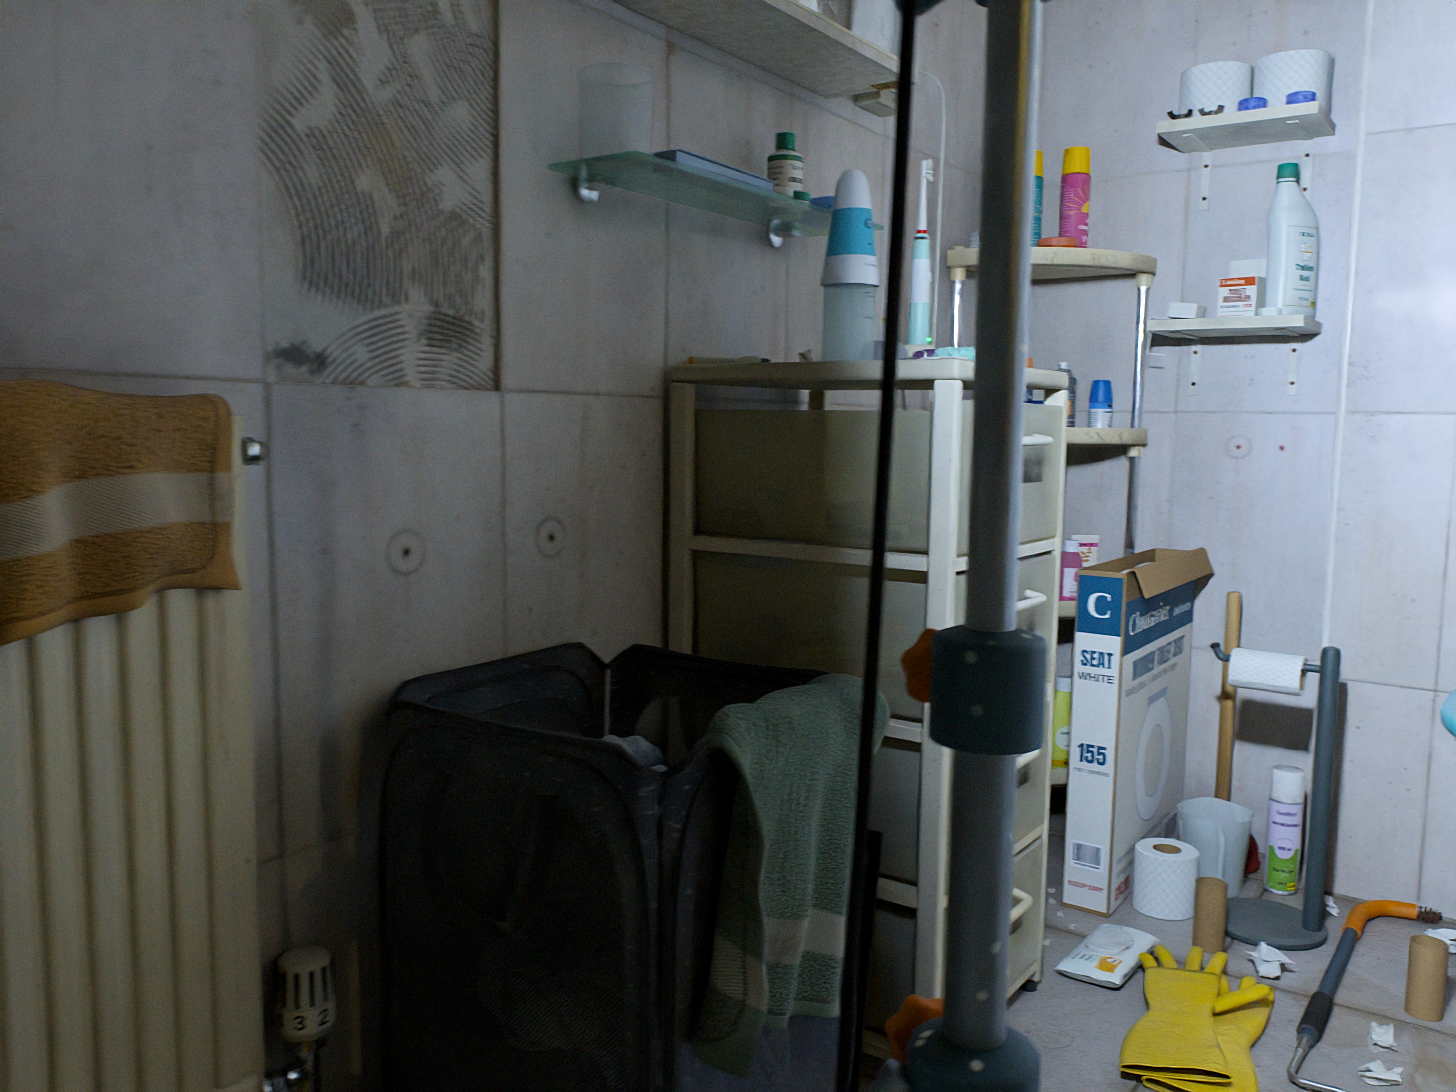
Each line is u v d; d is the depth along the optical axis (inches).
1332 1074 53.68
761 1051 40.46
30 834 32.19
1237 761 81.70
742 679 49.10
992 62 18.00
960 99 80.71
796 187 59.48
